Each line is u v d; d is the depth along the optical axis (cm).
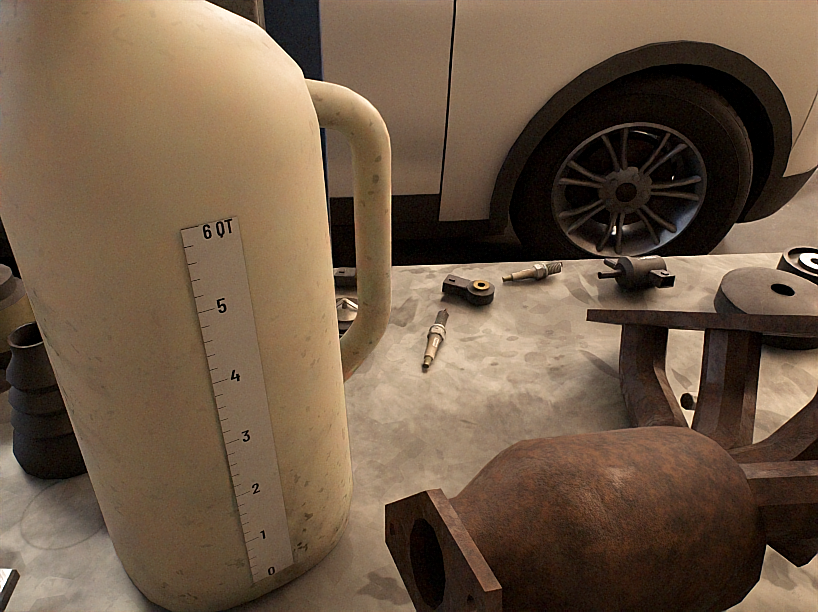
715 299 71.4
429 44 159.0
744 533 36.2
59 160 23.6
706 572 35.0
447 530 32.3
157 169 24.5
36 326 47.6
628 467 36.0
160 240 25.9
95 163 23.8
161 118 24.0
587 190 204.3
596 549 32.5
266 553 39.2
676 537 34.3
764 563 45.7
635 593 33.1
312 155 29.4
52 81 23.2
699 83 177.2
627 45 166.4
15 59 23.6
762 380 61.6
